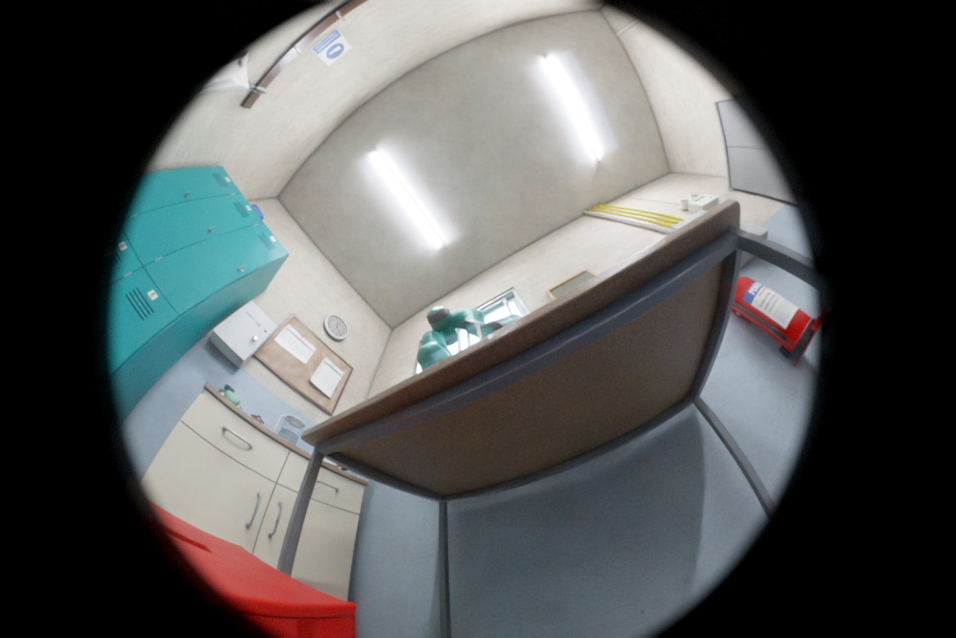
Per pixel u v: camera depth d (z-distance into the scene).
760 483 0.150
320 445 0.403
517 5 0.526
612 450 0.500
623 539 0.341
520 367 0.262
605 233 1.463
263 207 1.398
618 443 0.491
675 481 0.358
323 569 0.468
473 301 1.907
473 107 1.349
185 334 0.513
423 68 1.083
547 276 1.506
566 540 0.425
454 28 0.716
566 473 0.582
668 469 0.394
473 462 0.487
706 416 0.362
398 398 0.322
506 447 0.446
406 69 1.044
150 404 0.336
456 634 0.297
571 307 0.244
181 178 0.399
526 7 0.551
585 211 1.897
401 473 0.523
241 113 0.482
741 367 0.380
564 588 0.318
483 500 0.660
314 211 1.767
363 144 1.467
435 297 2.464
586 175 1.708
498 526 0.560
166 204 0.343
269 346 1.118
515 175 1.740
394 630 0.337
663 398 0.412
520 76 1.148
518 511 0.569
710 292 0.236
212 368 0.718
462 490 0.643
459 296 2.183
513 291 1.656
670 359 0.323
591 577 0.308
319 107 0.931
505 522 0.560
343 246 2.028
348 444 0.368
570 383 0.328
